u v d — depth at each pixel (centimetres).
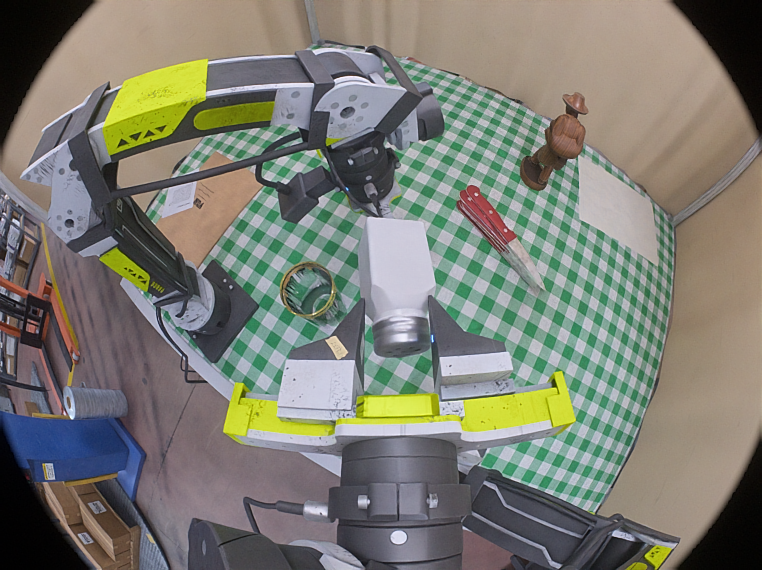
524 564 87.8
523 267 48.0
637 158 51.9
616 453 41.0
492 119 61.6
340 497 9.8
